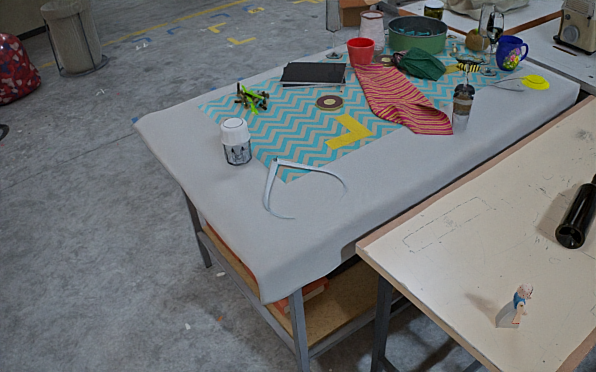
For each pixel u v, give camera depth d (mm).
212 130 1531
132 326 1885
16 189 2663
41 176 2747
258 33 4235
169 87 3518
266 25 4383
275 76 1799
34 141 3075
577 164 1318
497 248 1094
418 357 1706
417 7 2397
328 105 1589
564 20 1907
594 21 1785
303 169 1339
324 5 4738
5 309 1964
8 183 2717
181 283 2053
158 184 2607
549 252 1069
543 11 2337
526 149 1388
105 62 3976
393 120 1495
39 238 2321
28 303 1991
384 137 1440
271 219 1191
